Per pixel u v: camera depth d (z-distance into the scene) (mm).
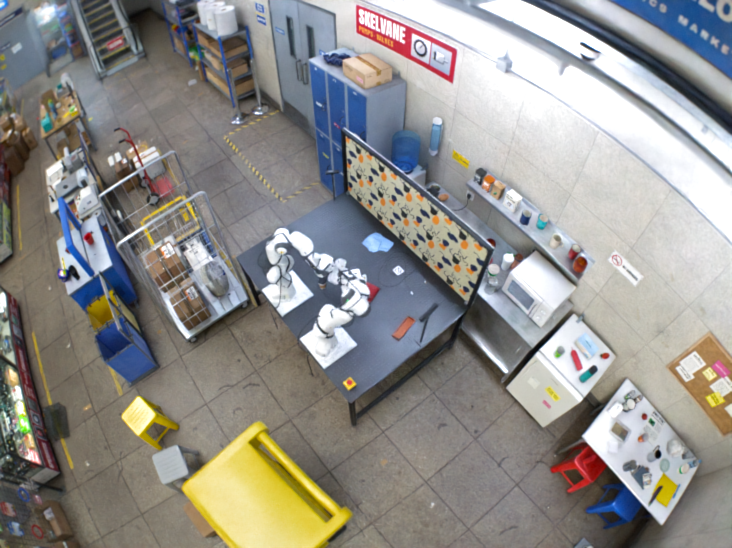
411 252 3676
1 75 7612
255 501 2133
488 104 2936
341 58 3704
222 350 4059
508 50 2468
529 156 2898
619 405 2890
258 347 4083
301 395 3818
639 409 2904
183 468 2981
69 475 3200
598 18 1768
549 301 3002
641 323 2707
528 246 3450
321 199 5155
